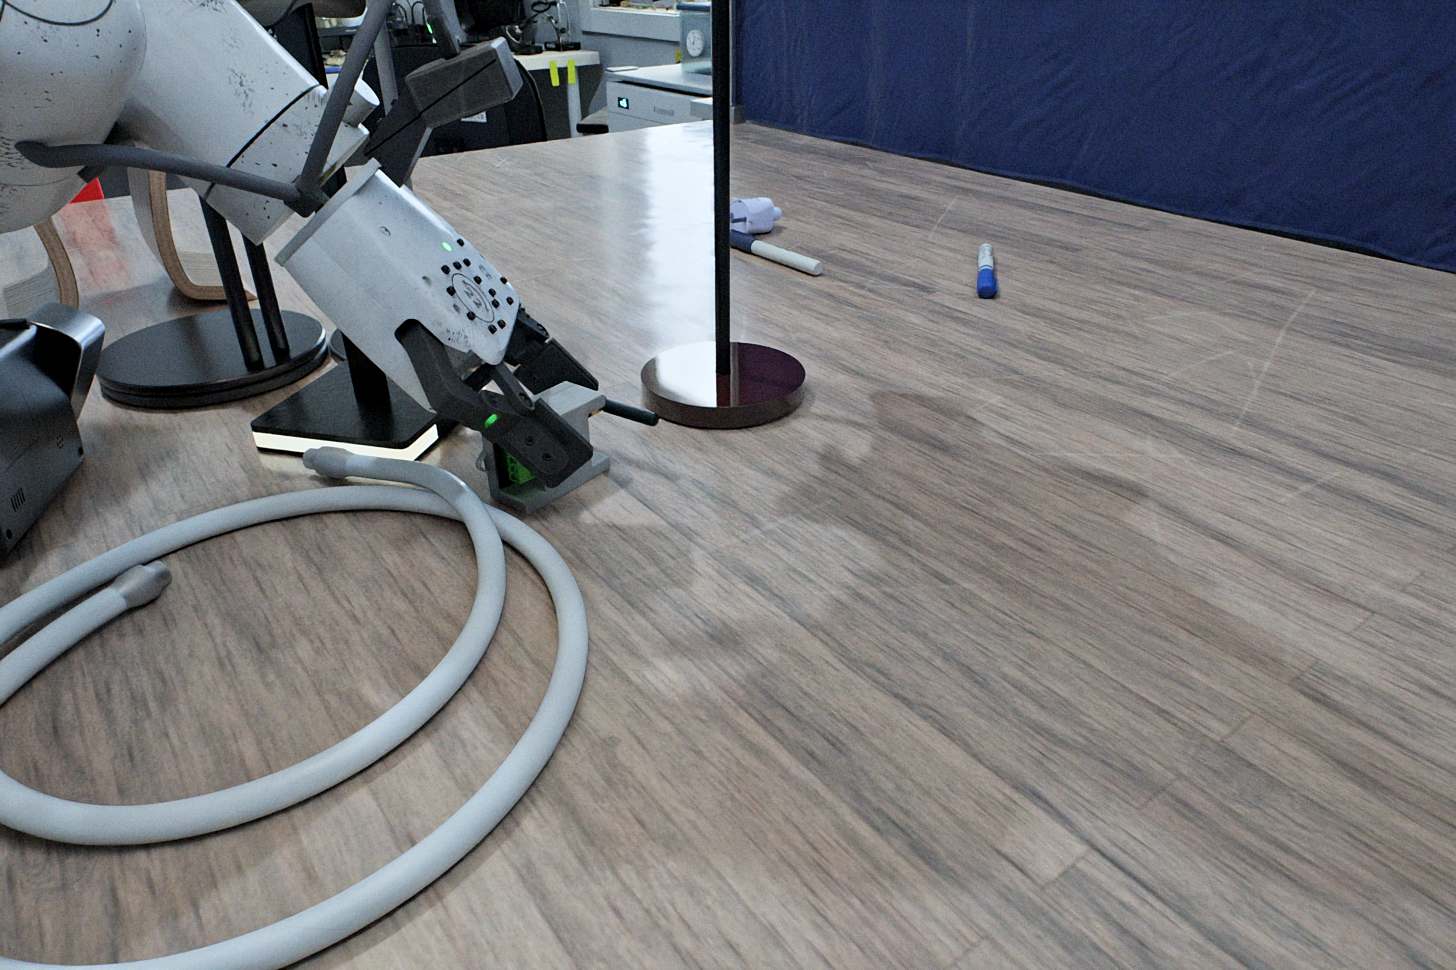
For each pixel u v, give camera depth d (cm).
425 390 42.4
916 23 125.8
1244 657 40.2
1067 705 37.8
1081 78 111.3
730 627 42.2
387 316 43.0
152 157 35.1
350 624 42.6
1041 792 34.0
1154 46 101.5
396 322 43.2
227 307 79.6
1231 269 86.8
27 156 33.2
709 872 31.1
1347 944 28.8
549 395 52.3
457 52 41.4
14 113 31.6
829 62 139.6
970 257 90.6
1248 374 66.1
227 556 47.3
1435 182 84.8
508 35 293.7
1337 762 35.1
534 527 49.5
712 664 40.1
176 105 39.2
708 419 58.8
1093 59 109.3
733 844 32.1
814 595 44.2
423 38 313.8
